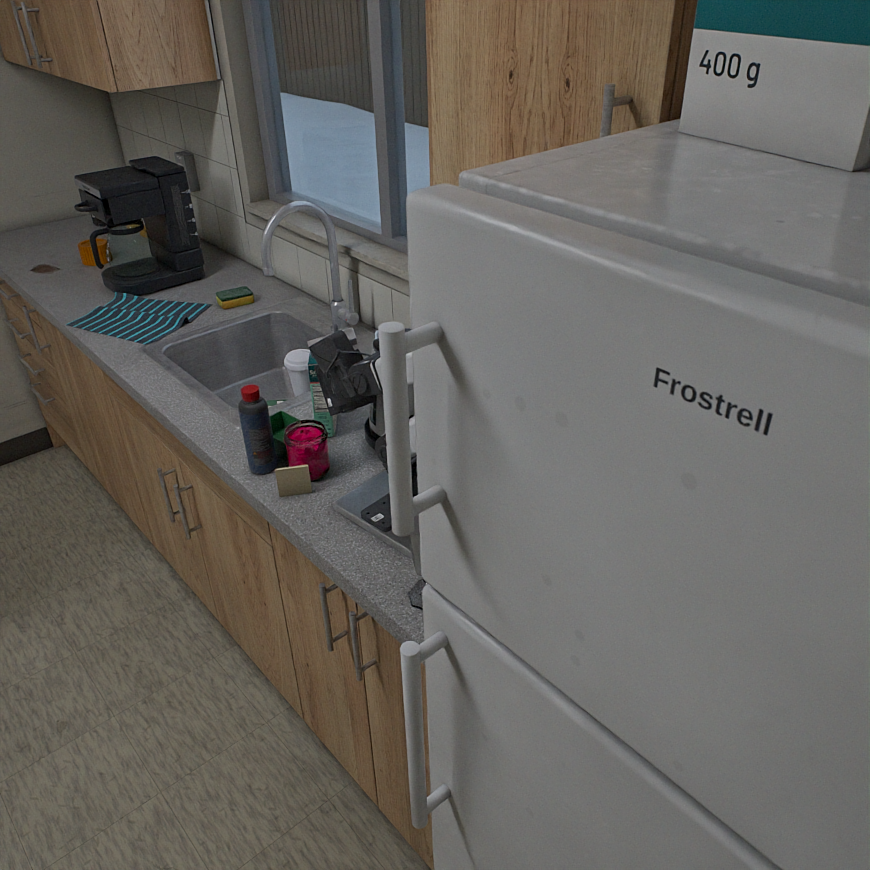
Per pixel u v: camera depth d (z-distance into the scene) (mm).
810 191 603
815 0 632
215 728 2083
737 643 540
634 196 596
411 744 922
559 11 899
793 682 515
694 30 737
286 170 2326
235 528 1750
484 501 714
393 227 1961
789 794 557
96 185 2095
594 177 645
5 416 3077
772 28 671
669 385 500
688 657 583
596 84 899
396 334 624
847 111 638
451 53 1053
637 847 738
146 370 1881
